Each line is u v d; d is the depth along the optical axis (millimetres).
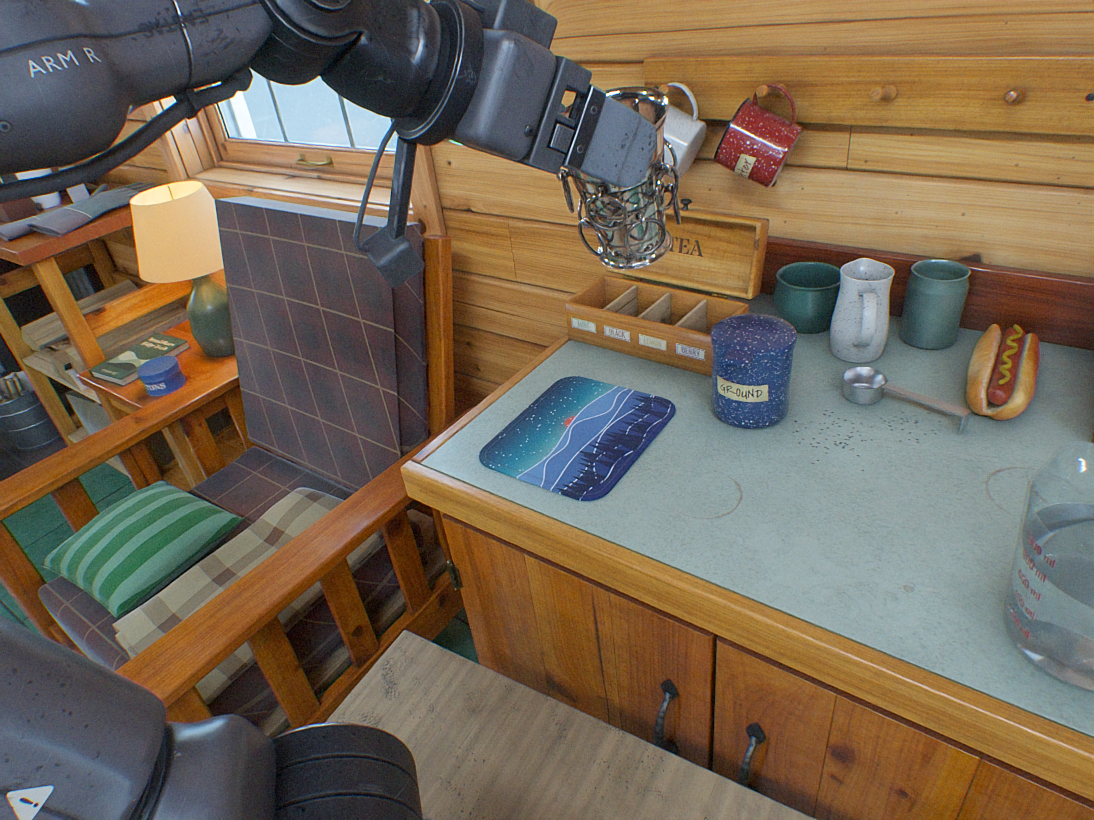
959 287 850
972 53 786
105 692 233
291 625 1266
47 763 213
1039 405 784
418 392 1394
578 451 811
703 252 981
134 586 1311
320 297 1385
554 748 653
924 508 680
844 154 925
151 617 1271
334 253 1330
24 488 1397
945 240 907
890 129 879
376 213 1502
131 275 2468
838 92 874
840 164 934
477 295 1477
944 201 885
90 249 2417
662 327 915
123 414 1955
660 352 938
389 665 749
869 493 705
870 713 601
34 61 230
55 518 2311
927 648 559
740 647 664
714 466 766
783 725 679
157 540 1372
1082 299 834
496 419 887
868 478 723
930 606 590
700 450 791
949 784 589
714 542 677
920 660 551
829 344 938
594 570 705
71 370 2097
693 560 662
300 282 1410
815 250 992
